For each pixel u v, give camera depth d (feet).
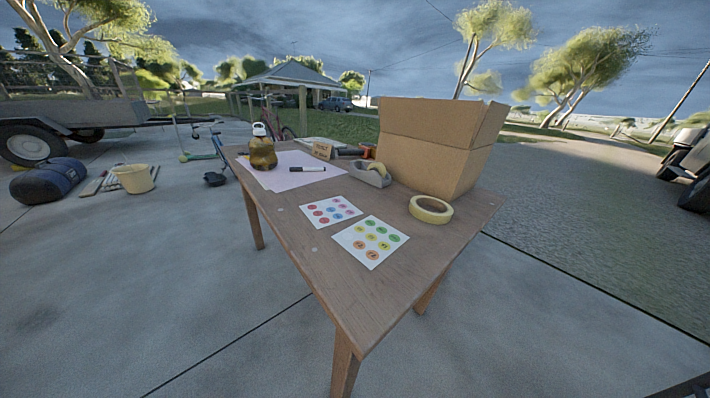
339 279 0.878
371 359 2.427
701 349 2.564
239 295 3.107
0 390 1.800
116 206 5.192
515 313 3.088
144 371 2.131
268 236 4.490
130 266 3.440
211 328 2.624
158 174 7.411
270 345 2.497
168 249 3.896
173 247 3.958
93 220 4.562
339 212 1.405
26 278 3.008
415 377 2.277
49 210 4.798
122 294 2.945
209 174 7.283
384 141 2.041
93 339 2.355
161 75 126.264
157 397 1.948
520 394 2.148
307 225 1.240
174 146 11.444
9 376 1.912
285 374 2.233
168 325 2.607
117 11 44.903
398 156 1.937
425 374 2.308
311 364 2.341
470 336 2.737
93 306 2.730
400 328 2.799
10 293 2.748
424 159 1.715
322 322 2.813
